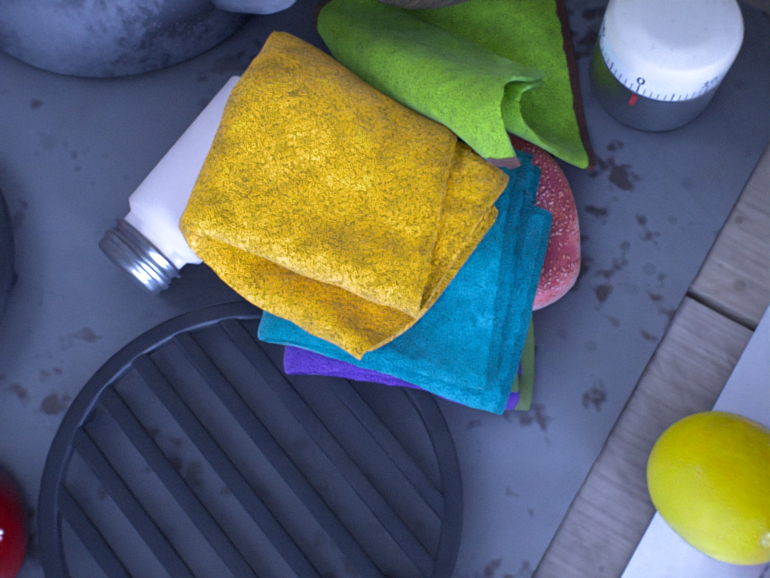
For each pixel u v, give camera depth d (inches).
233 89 21.29
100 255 23.06
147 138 23.85
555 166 22.83
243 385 22.25
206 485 21.65
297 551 20.57
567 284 22.31
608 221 23.33
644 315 22.72
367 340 20.44
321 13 24.21
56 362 22.37
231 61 24.42
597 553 21.39
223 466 21.03
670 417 22.19
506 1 24.76
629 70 22.11
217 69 24.36
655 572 21.24
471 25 24.53
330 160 21.22
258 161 20.83
